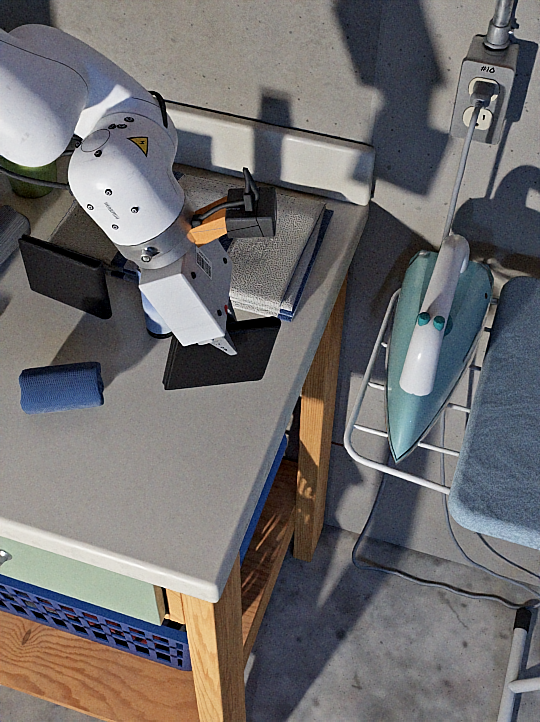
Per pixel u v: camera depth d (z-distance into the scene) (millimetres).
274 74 1237
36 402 1076
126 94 845
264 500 1562
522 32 1089
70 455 1085
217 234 879
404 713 1811
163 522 1035
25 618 1688
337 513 2003
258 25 1190
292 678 1851
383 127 1245
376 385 1170
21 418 1115
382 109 1225
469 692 1836
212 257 942
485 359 1176
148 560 1008
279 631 1907
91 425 1109
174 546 1018
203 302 897
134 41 1268
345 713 1811
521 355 1174
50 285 1202
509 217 1289
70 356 1169
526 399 1134
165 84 1305
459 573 1983
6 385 1143
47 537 1027
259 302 1204
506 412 1123
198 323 916
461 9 1091
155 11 1223
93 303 1187
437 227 1342
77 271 1153
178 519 1037
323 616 1926
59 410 1093
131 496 1053
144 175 817
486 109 1115
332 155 1277
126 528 1030
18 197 1337
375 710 1815
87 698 1610
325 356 1476
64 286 1189
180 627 1662
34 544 1047
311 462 1710
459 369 1149
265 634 1903
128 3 1227
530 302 1225
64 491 1057
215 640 1173
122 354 1172
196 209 933
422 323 1052
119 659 1650
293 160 1305
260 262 1235
